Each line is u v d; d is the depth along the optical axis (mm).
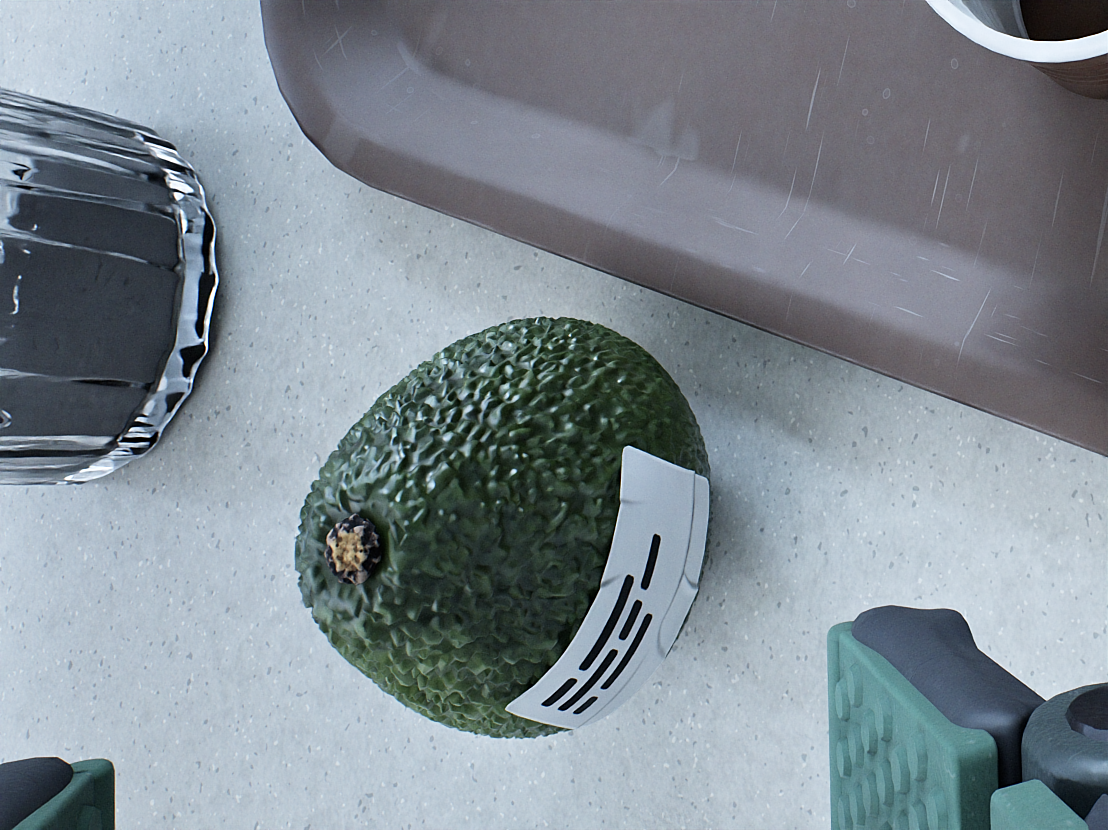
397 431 196
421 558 189
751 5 287
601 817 272
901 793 89
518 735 227
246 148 316
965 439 267
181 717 297
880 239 272
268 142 314
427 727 284
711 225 271
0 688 309
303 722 290
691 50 289
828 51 282
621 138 289
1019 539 262
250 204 313
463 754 281
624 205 273
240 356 308
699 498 241
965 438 267
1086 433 242
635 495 222
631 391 232
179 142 320
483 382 211
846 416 273
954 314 256
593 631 216
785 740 266
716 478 277
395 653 193
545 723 221
